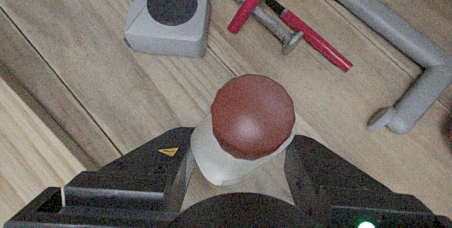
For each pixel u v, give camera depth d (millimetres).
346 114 298
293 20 312
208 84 303
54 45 310
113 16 321
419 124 297
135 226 94
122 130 287
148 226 94
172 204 121
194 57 303
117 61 307
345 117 297
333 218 102
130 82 301
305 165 143
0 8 321
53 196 108
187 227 80
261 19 307
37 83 298
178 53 297
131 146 283
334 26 325
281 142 117
